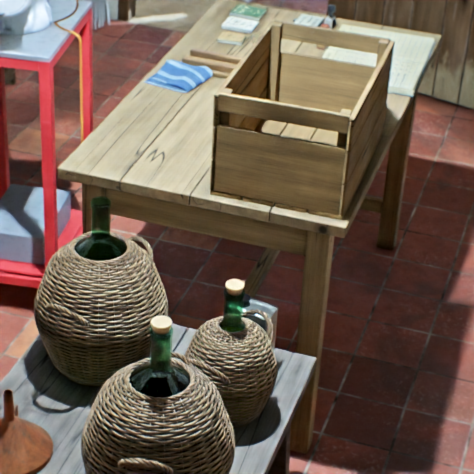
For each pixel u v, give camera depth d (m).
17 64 3.578
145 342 3.038
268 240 3.235
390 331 4.050
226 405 2.920
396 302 4.191
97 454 2.596
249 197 3.141
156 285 3.056
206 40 3.995
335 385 3.803
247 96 3.302
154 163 3.297
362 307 4.157
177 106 3.587
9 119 5.187
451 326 4.089
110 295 2.955
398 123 3.573
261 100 2.998
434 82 5.487
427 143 5.172
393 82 3.742
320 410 3.701
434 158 5.064
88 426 2.647
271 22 3.422
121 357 3.022
